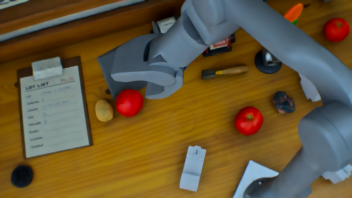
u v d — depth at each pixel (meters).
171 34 0.614
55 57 0.957
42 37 0.935
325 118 0.386
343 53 0.974
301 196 0.706
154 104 0.932
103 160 0.883
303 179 0.530
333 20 0.949
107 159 0.883
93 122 0.918
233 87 0.944
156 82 0.686
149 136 0.902
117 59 0.713
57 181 0.866
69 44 0.999
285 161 0.873
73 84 0.951
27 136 0.903
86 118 0.918
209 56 0.977
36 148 0.891
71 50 0.992
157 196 0.850
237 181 0.859
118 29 1.003
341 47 0.981
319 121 0.385
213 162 0.876
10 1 0.567
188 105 0.929
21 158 0.887
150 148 0.891
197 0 0.493
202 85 0.948
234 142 0.893
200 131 0.904
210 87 0.945
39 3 0.578
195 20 0.563
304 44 0.394
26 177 0.863
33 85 0.952
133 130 0.908
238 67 0.940
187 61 0.639
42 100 0.937
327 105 0.403
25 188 0.860
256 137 0.896
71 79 0.956
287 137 0.894
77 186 0.861
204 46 0.599
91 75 0.964
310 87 0.892
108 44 0.996
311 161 0.443
